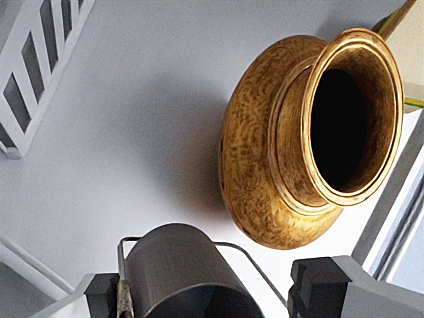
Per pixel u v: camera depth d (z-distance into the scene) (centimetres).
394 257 36.1
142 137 26.2
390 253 36.5
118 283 9.6
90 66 24.4
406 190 32.1
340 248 32.7
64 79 24.2
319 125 26.4
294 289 8.4
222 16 26.2
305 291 7.2
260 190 21.1
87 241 26.5
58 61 21.6
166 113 26.4
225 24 26.4
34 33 16.1
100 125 25.3
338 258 7.4
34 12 14.9
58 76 22.9
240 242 29.9
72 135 24.9
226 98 27.4
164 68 25.8
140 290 9.9
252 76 20.7
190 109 26.8
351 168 21.5
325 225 22.8
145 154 26.5
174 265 9.5
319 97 25.4
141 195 26.9
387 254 36.8
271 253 30.9
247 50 27.2
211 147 27.7
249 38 27.0
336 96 24.5
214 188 28.4
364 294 6.1
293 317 8.3
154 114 26.1
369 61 18.3
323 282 6.7
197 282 8.4
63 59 22.3
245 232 24.2
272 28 27.4
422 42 26.0
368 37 17.5
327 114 25.7
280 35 27.6
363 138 20.7
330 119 25.7
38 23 16.1
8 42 13.9
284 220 21.8
